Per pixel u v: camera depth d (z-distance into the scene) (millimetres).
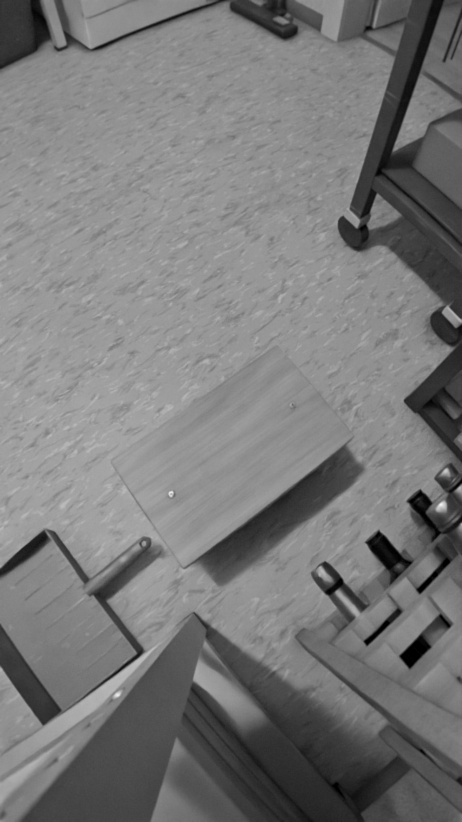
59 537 764
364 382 865
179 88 1174
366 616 544
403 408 847
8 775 212
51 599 724
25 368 873
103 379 866
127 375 868
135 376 868
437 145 698
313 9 1257
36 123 1131
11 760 548
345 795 578
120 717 178
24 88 1196
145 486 637
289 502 788
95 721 196
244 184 1037
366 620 542
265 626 716
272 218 1001
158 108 1141
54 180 1049
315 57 1241
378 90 1186
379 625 540
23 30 1179
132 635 709
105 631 708
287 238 981
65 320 910
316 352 886
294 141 1094
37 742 561
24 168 1067
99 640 702
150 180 1043
